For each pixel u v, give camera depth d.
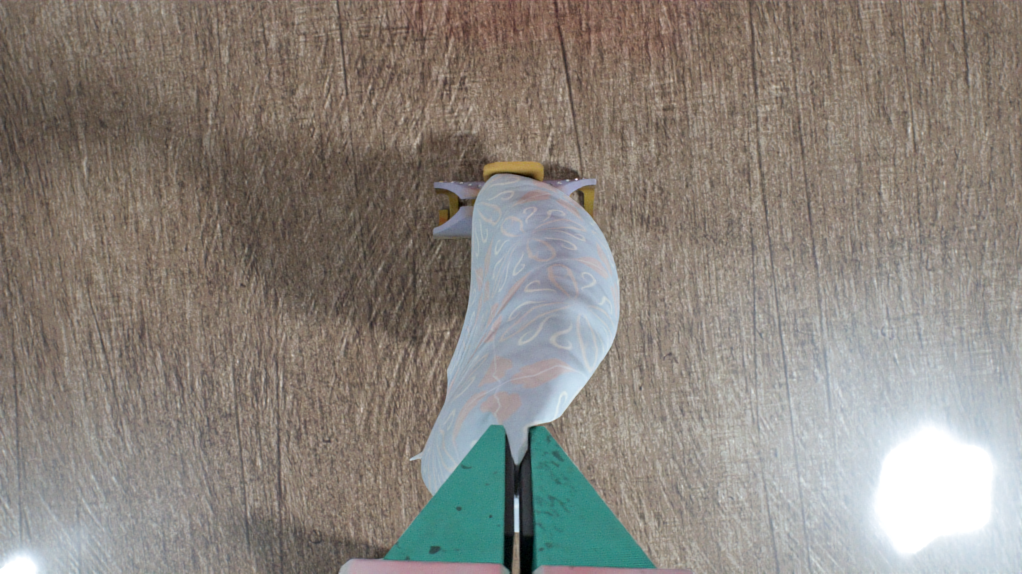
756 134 0.345
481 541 0.104
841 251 0.347
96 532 0.363
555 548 0.104
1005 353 0.348
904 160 0.344
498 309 0.229
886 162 0.344
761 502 0.355
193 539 0.363
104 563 0.364
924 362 0.349
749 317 0.350
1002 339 0.348
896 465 0.353
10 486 0.363
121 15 0.348
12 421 0.361
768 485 0.355
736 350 0.351
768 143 0.345
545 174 0.348
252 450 0.359
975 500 0.353
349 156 0.349
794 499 0.355
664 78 0.344
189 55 0.348
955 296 0.347
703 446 0.354
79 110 0.351
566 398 0.157
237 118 0.349
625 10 0.342
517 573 0.360
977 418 0.350
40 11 0.348
